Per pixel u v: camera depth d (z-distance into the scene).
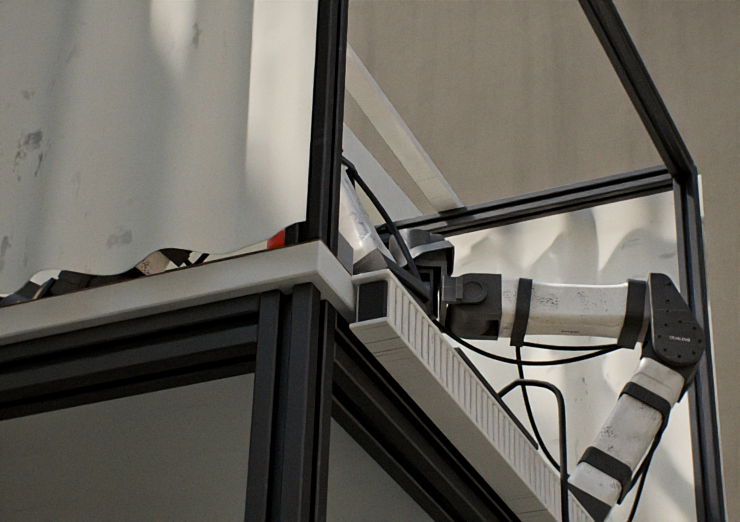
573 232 2.712
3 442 1.547
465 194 10.459
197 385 1.453
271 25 1.425
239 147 1.384
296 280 1.314
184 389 1.460
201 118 1.397
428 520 1.662
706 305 2.533
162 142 1.393
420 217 2.782
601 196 2.674
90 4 1.497
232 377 1.441
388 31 11.358
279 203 1.324
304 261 1.311
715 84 10.051
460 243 2.784
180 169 1.369
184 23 1.447
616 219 2.698
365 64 11.310
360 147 4.090
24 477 1.605
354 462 1.565
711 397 2.446
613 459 2.151
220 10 1.455
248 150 1.375
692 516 2.412
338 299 1.335
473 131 10.660
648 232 2.661
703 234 2.620
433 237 2.315
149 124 1.422
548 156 10.324
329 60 1.400
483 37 10.980
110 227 1.389
